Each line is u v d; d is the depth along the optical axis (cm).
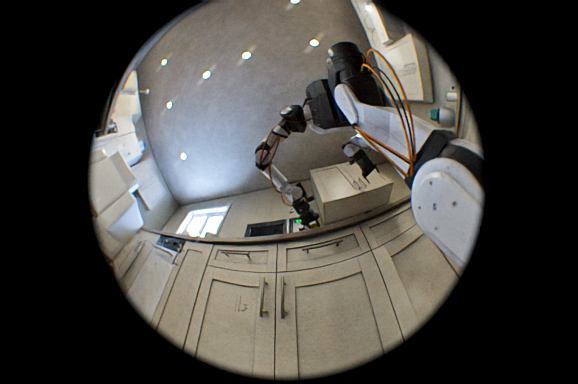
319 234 50.9
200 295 26.6
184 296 23.4
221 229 149.6
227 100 142.7
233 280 36.4
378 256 31.2
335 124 43.6
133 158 82.6
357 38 72.0
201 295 26.7
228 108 149.7
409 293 11.8
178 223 178.5
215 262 45.2
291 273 37.7
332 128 49.6
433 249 17.0
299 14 54.5
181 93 117.6
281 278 33.1
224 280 36.1
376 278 24.1
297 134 175.5
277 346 10.8
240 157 191.4
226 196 230.2
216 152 184.6
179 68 86.1
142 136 124.1
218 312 21.4
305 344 11.0
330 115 41.3
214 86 126.2
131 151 76.5
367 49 81.8
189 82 110.3
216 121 158.1
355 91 21.7
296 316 21.4
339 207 110.6
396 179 142.8
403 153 14.7
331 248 44.0
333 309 20.8
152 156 165.4
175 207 233.9
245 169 202.3
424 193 7.9
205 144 175.7
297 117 56.1
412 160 10.9
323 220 123.0
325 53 102.6
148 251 44.4
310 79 130.9
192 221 200.5
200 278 34.9
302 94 144.3
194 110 141.6
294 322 19.0
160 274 29.5
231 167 199.6
